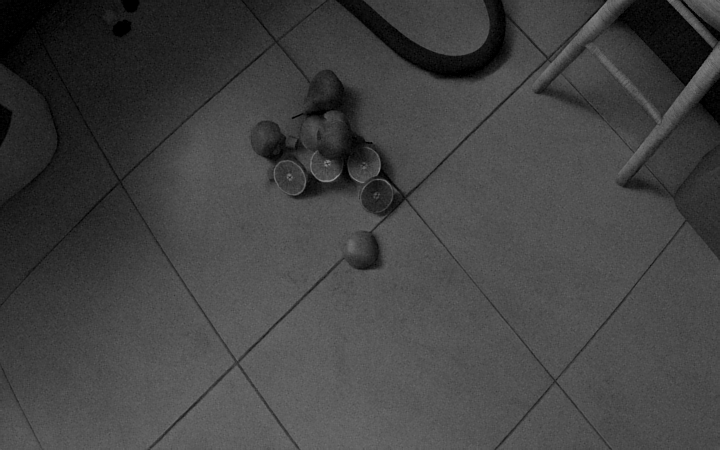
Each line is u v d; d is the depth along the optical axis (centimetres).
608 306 86.6
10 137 76.6
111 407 80.0
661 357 84.6
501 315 86.0
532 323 85.6
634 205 91.1
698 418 82.2
